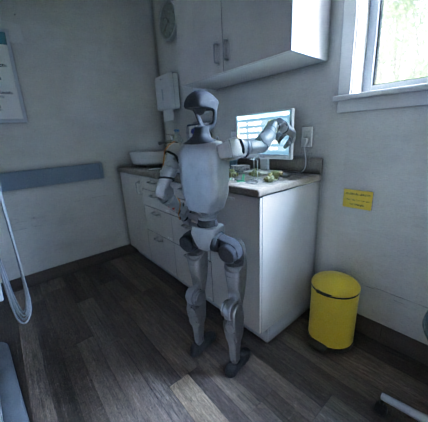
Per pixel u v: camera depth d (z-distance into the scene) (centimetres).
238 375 128.3
